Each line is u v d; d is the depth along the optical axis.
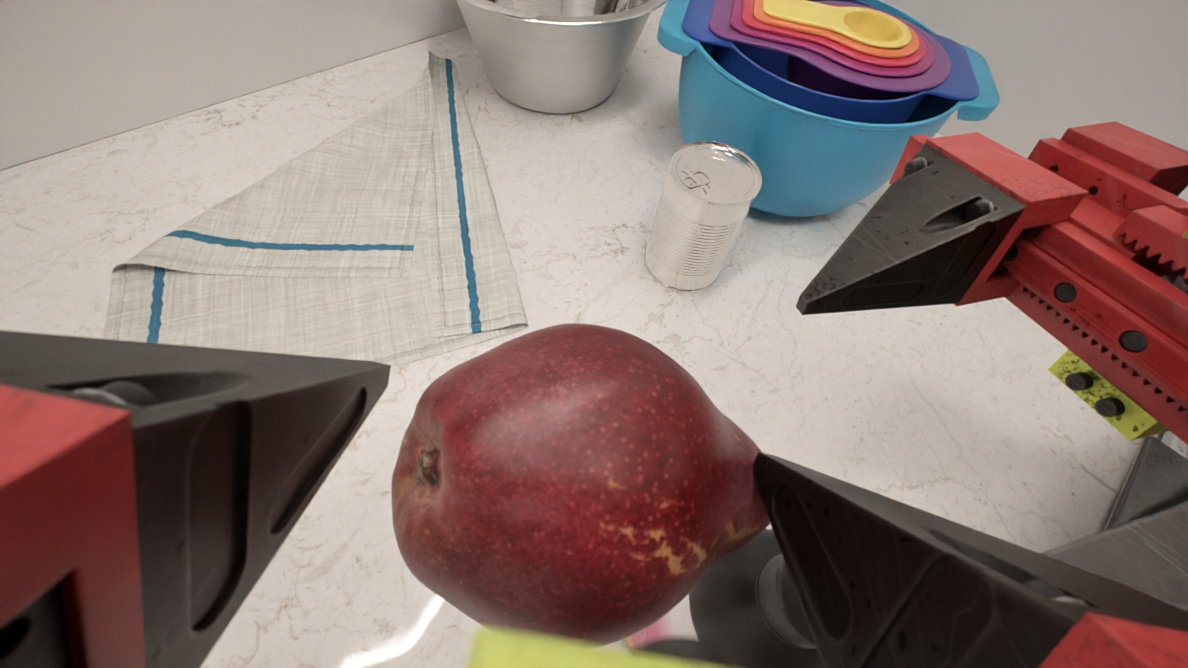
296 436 0.064
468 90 0.604
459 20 0.672
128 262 0.406
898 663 0.064
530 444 0.081
